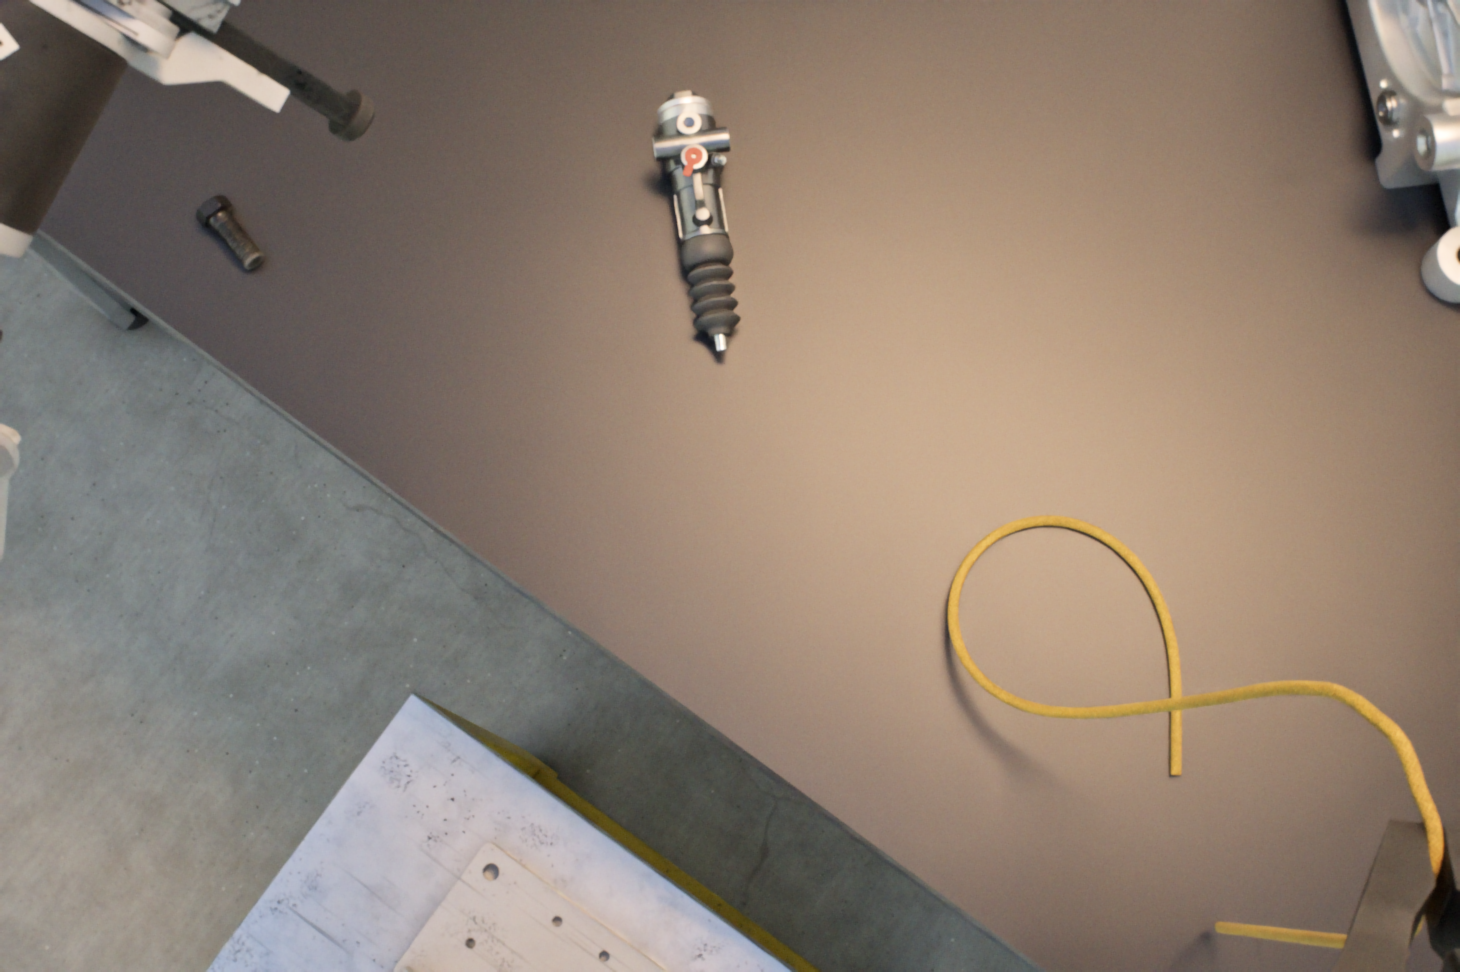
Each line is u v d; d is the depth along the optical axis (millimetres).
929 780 651
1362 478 673
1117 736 652
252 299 706
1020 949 635
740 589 670
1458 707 650
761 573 672
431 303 703
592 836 874
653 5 732
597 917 864
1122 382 685
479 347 698
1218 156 707
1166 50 719
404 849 875
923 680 660
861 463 681
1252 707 653
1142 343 689
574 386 693
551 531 679
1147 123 712
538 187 714
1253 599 663
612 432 687
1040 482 677
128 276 711
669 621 668
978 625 664
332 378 697
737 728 658
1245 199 702
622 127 719
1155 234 700
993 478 678
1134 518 672
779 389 689
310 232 712
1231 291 693
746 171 712
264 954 865
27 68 343
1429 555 665
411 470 686
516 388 693
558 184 714
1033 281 697
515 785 881
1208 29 721
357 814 880
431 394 694
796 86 721
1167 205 703
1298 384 683
